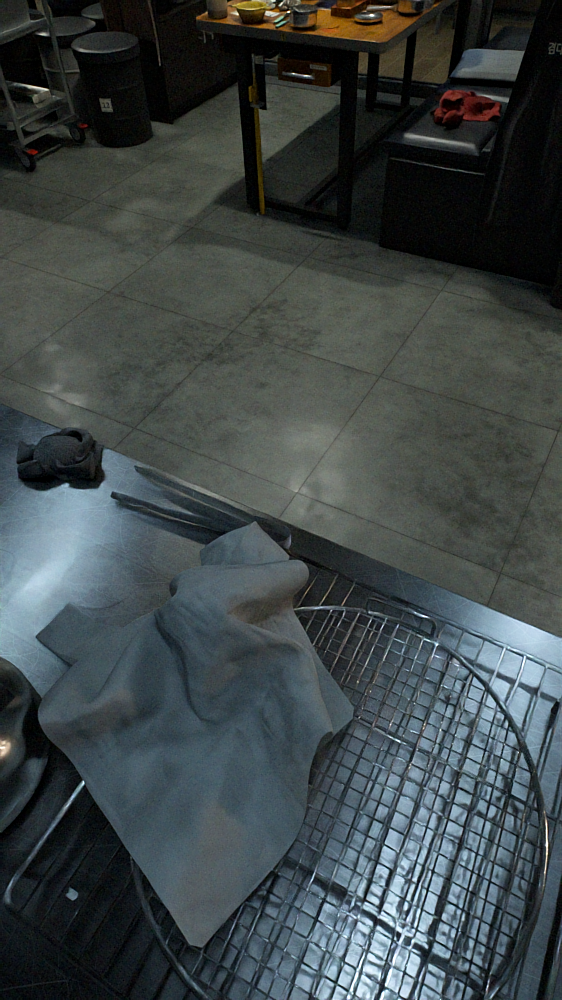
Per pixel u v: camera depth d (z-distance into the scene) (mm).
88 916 460
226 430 2042
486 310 2430
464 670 571
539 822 465
